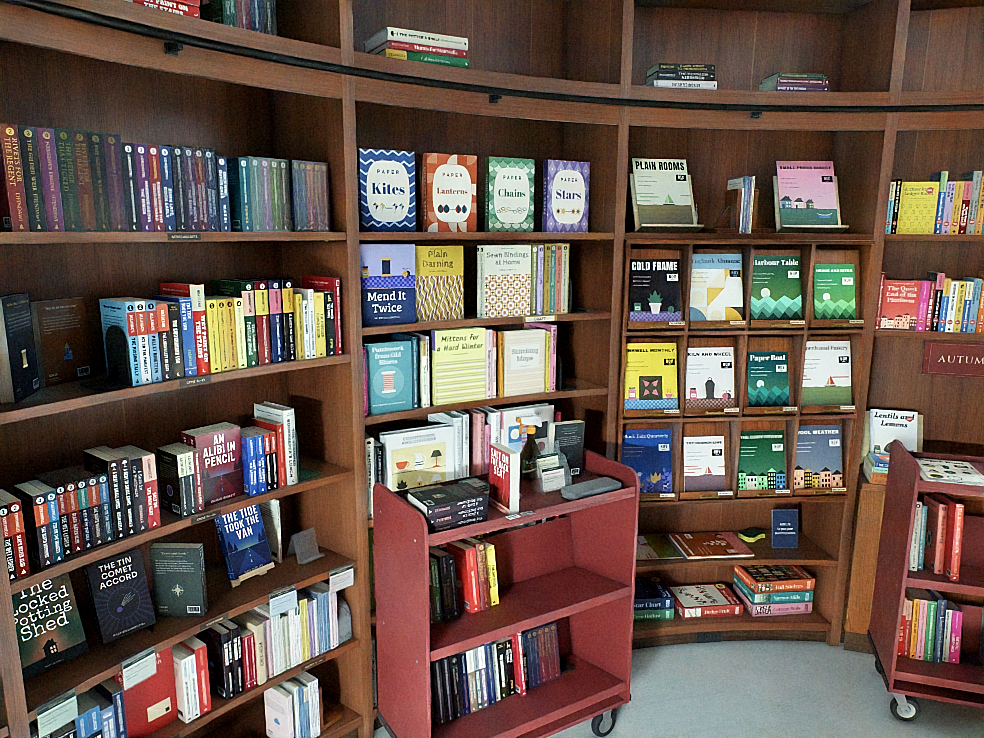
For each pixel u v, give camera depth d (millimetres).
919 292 2850
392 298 2375
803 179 2932
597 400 2890
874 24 2789
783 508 3396
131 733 1969
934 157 3008
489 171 2530
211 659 2174
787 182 2930
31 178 1561
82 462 2012
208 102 2168
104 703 1865
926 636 2734
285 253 2408
